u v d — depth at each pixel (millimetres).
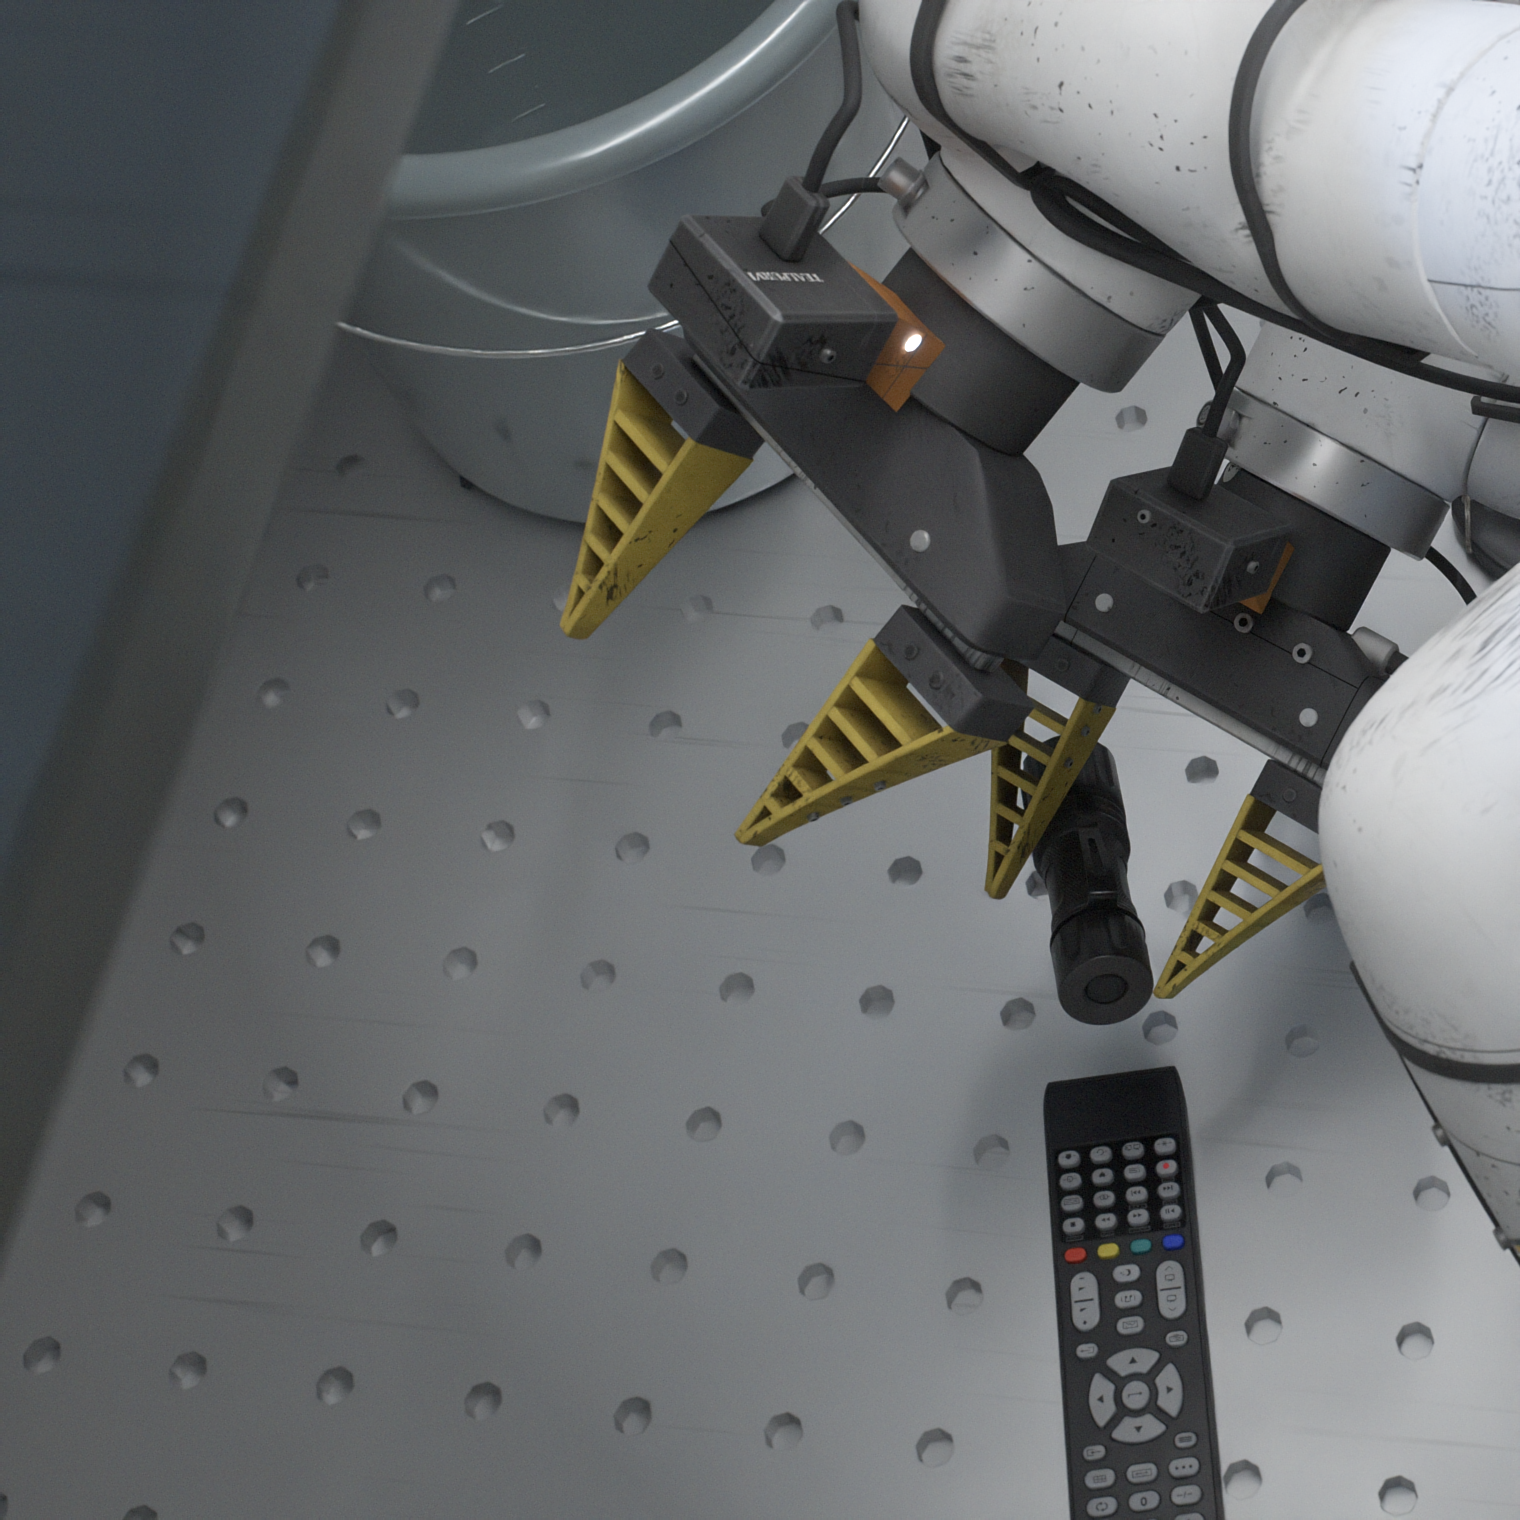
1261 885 947
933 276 813
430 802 1158
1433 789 613
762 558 1211
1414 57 667
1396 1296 1048
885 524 816
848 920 1128
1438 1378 1033
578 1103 1093
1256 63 674
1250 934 960
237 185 238
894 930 1125
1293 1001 1106
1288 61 689
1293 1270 1054
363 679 1187
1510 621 633
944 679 806
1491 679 622
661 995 1114
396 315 1082
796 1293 1054
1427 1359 1036
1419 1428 1024
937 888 1134
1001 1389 1035
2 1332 1054
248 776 1166
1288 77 690
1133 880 1133
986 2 725
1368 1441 1022
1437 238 643
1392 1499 1024
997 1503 1015
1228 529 877
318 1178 1081
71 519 222
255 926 1133
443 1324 1052
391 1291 1058
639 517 860
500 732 1173
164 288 233
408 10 257
